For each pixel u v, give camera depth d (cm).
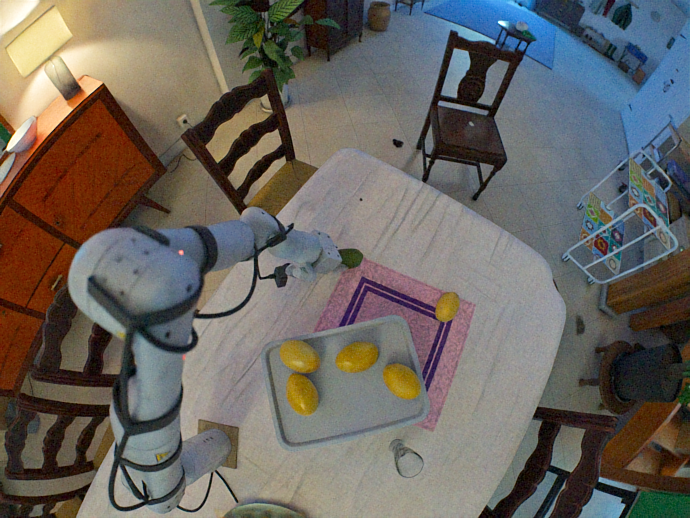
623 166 201.8
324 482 56.4
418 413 52.2
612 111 262.1
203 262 31.8
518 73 263.8
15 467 31.3
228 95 82.4
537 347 68.8
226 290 72.9
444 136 140.0
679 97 126.9
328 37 219.6
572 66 304.7
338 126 205.0
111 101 91.8
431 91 230.1
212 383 64.9
